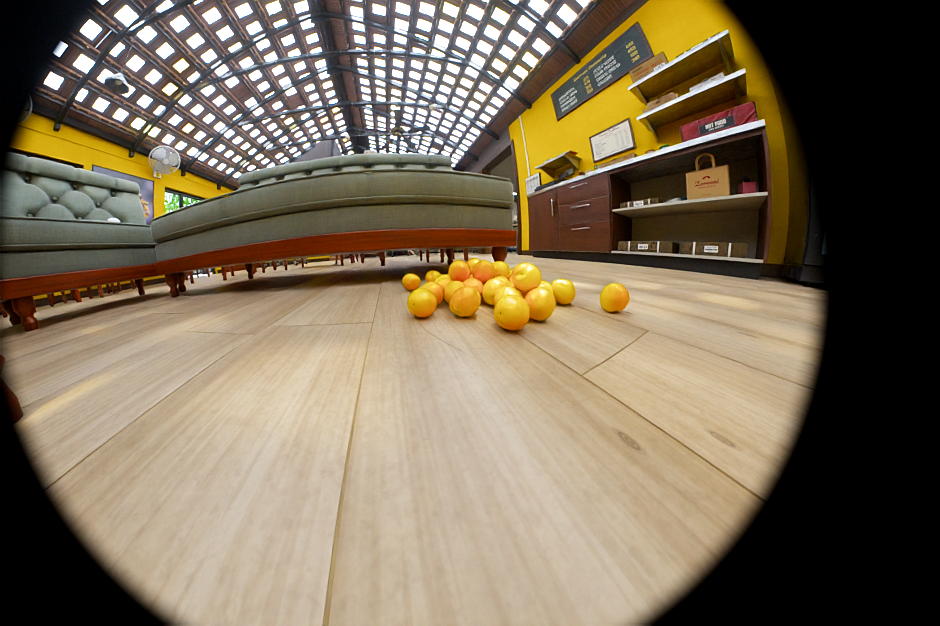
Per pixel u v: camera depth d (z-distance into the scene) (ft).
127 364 0.253
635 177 2.685
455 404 0.350
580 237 4.231
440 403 0.358
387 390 0.410
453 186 1.773
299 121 9.602
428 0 2.848
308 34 4.288
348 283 2.142
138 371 0.252
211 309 1.063
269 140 9.520
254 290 1.918
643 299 0.736
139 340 0.419
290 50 4.640
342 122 12.484
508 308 0.633
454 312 0.889
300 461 0.203
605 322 0.583
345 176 1.610
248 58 3.796
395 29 4.251
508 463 0.193
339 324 0.860
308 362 0.521
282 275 3.836
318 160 3.283
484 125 9.209
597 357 0.388
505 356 0.510
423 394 0.392
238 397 0.315
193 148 5.627
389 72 7.084
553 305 0.659
